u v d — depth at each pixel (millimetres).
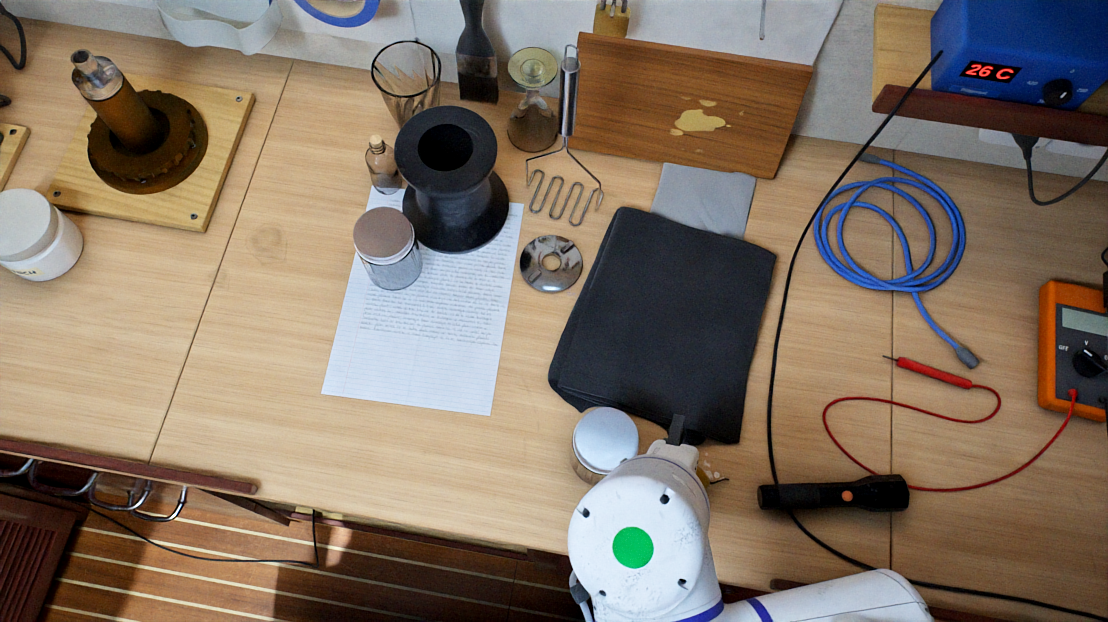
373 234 946
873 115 1061
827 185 1097
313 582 1723
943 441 964
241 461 944
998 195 1094
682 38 971
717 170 1096
